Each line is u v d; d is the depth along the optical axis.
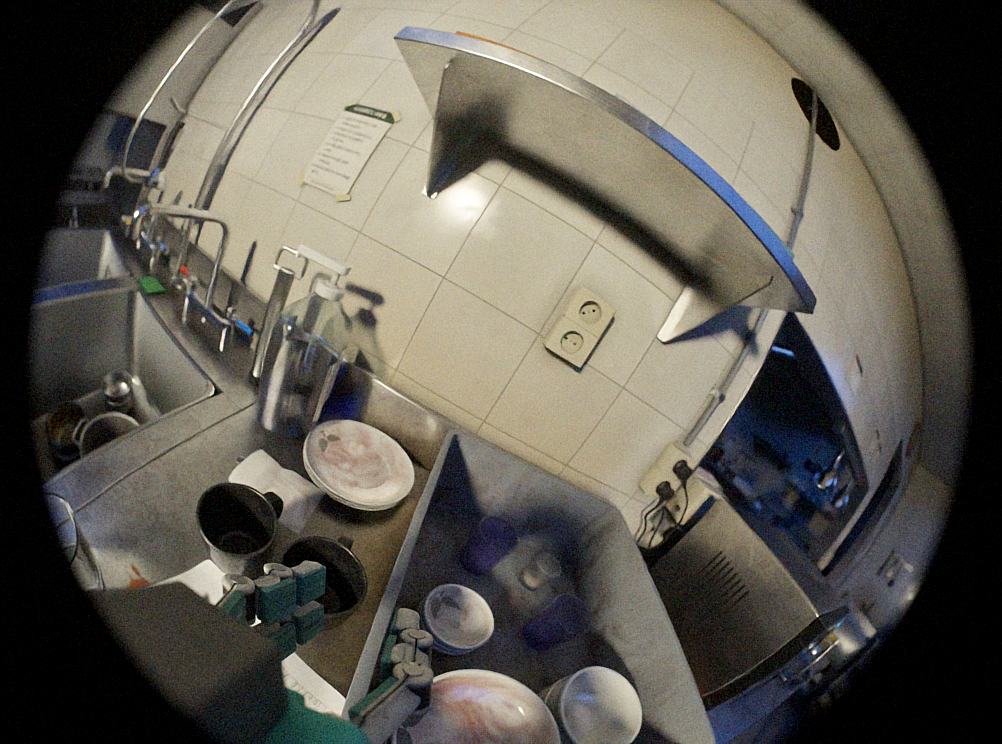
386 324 0.531
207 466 0.252
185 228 0.415
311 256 0.365
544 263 0.497
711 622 0.294
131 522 0.102
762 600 0.239
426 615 0.240
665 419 0.557
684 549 0.472
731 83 0.347
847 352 0.492
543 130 0.328
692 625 0.323
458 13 0.345
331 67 0.382
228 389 0.388
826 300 0.465
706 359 0.524
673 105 0.394
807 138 0.346
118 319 0.279
